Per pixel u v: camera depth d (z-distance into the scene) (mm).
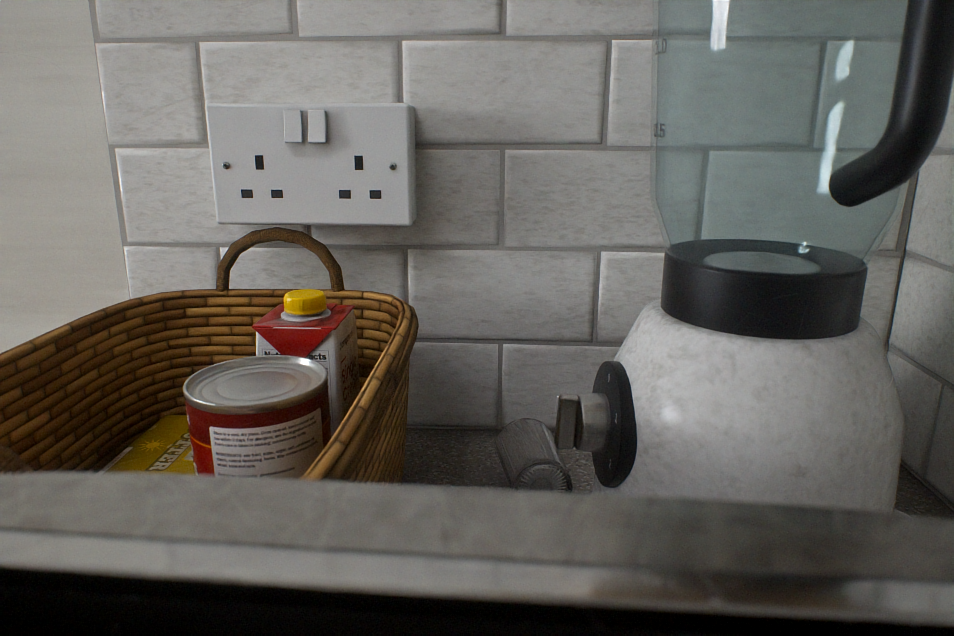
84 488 118
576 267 534
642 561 98
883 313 532
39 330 578
